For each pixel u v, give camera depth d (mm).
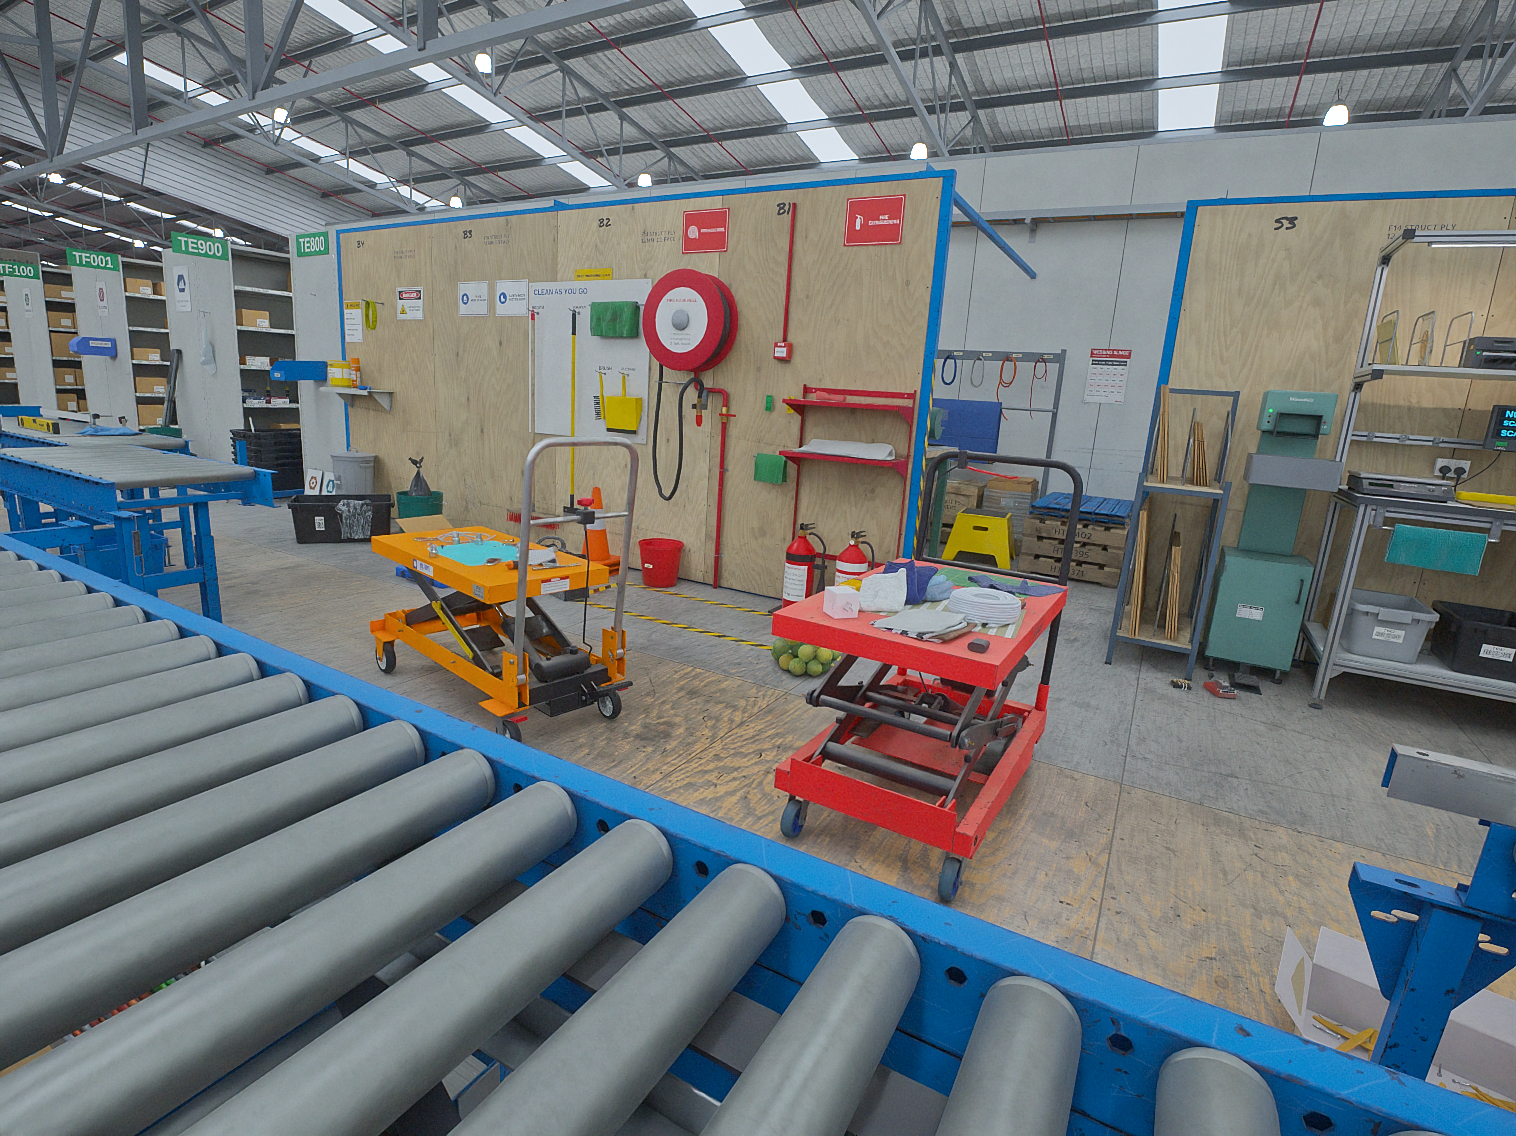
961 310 6380
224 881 417
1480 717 3058
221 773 558
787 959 469
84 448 3159
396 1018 333
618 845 472
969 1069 334
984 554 5913
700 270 4125
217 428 7065
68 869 418
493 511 5292
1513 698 2731
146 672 724
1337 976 1414
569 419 4772
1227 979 1530
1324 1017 1433
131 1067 305
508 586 2265
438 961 368
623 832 486
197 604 3532
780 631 1769
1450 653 2904
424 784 533
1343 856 1998
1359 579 3484
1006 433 6366
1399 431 3316
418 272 5276
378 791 514
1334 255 3327
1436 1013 736
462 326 5141
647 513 4598
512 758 584
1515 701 2729
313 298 5951
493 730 2457
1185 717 2900
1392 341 2932
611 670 2506
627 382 4491
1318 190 5031
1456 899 720
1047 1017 356
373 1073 312
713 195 4006
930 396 3612
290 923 386
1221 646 3395
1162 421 3271
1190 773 2438
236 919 414
